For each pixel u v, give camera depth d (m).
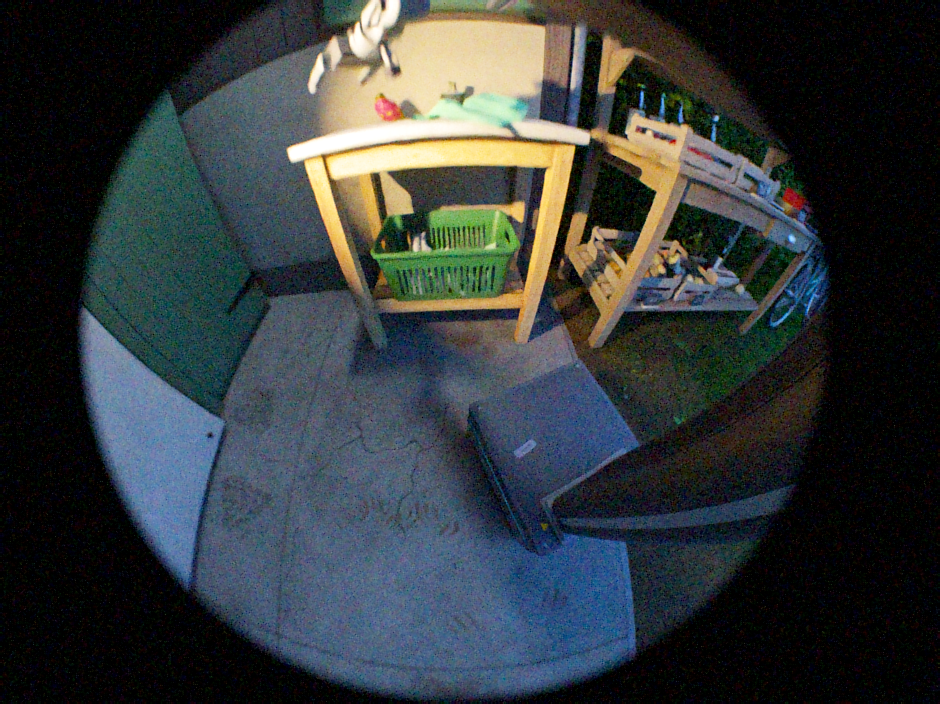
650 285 0.848
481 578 0.506
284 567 0.477
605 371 0.972
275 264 1.184
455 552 0.565
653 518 0.169
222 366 0.877
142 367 0.418
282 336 1.144
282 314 1.256
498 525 0.616
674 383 0.895
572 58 0.532
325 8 0.324
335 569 0.505
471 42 0.509
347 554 0.543
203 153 0.636
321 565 0.507
